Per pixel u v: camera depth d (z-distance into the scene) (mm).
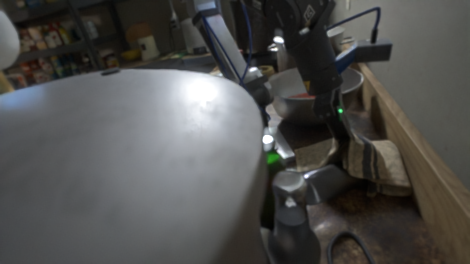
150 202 72
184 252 63
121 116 106
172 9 2044
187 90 143
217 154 94
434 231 321
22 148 87
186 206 73
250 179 87
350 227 364
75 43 1970
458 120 320
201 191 79
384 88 554
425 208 342
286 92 745
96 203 70
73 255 59
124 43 2323
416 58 430
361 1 810
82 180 76
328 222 379
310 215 397
